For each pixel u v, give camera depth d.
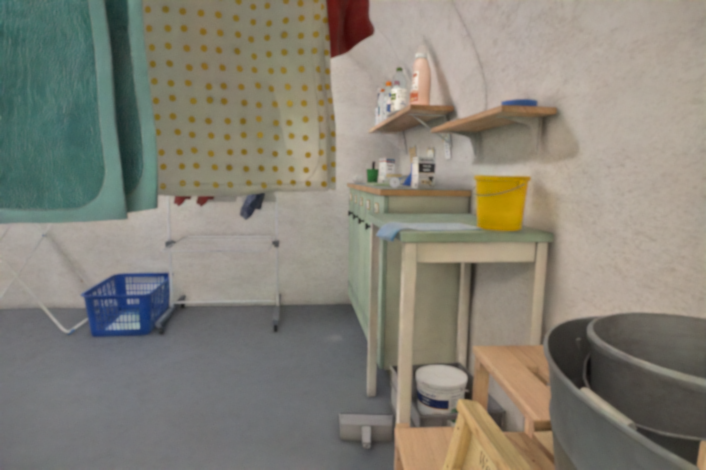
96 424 1.670
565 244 1.259
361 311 2.564
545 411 0.926
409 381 1.323
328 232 3.235
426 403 1.695
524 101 1.221
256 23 0.725
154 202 0.445
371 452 1.538
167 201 2.760
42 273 3.047
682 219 0.864
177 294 3.172
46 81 0.398
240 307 3.184
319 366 2.227
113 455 1.488
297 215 3.196
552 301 1.325
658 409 0.501
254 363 2.248
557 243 1.297
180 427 1.666
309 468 1.447
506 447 0.648
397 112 2.183
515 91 1.443
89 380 2.024
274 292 3.251
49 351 2.337
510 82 1.460
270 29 0.723
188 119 0.713
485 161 1.765
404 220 1.588
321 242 3.240
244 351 2.398
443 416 1.462
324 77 0.779
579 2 1.044
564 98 1.199
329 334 2.677
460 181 2.053
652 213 0.941
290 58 0.725
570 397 0.508
